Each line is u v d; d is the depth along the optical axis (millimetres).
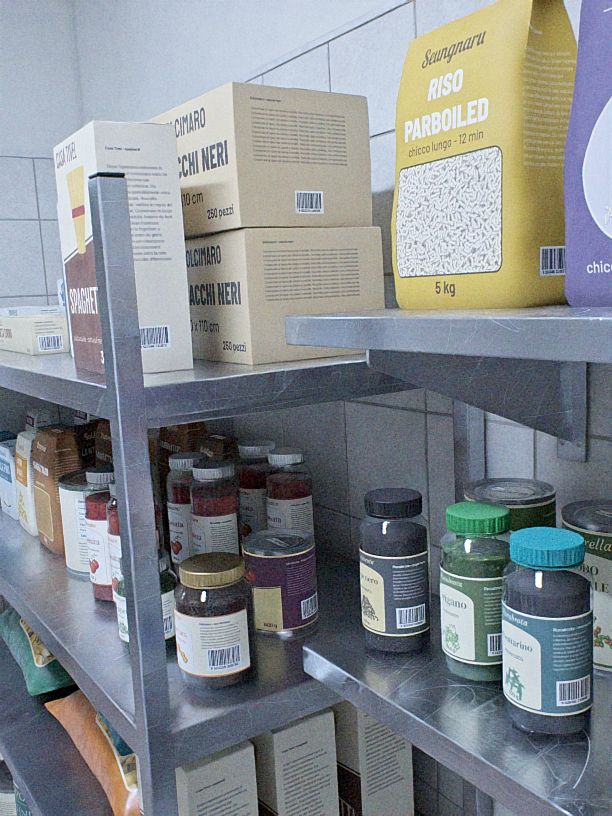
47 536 1482
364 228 1008
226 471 1190
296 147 950
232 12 1477
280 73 1359
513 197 706
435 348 639
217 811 985
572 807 593
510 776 633
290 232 953
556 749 665
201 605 923
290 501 1255
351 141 996
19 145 2104
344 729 1138
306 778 1062
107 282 760
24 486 1579
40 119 2127
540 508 868
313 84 1286
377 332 698
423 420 1166
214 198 955
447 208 762
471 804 1135
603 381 904
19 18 2075
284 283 955
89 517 1205
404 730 740
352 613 1128
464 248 749
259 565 1062
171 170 899
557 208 727
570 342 530
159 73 1762
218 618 914
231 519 1193
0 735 1577
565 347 534
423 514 1193
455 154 748
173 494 1269
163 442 1648
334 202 990
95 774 1382
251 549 1067
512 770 639
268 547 1084
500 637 763
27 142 2114
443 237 773
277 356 961
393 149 1146
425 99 779
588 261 644
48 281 2171
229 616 918
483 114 717
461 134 740
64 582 1313
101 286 771
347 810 1159
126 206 762
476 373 842
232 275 958
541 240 722
